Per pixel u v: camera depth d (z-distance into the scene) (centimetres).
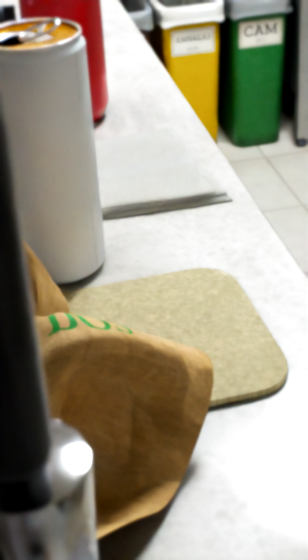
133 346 39.5
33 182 51.5
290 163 275.6
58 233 53.2
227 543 37.8
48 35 50.7
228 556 37.3
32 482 14.7
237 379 46.2
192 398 41.3
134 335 39.8
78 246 54.1
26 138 50.1
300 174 269.0
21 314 12.5
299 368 47.3
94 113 75.6
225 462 41.8
